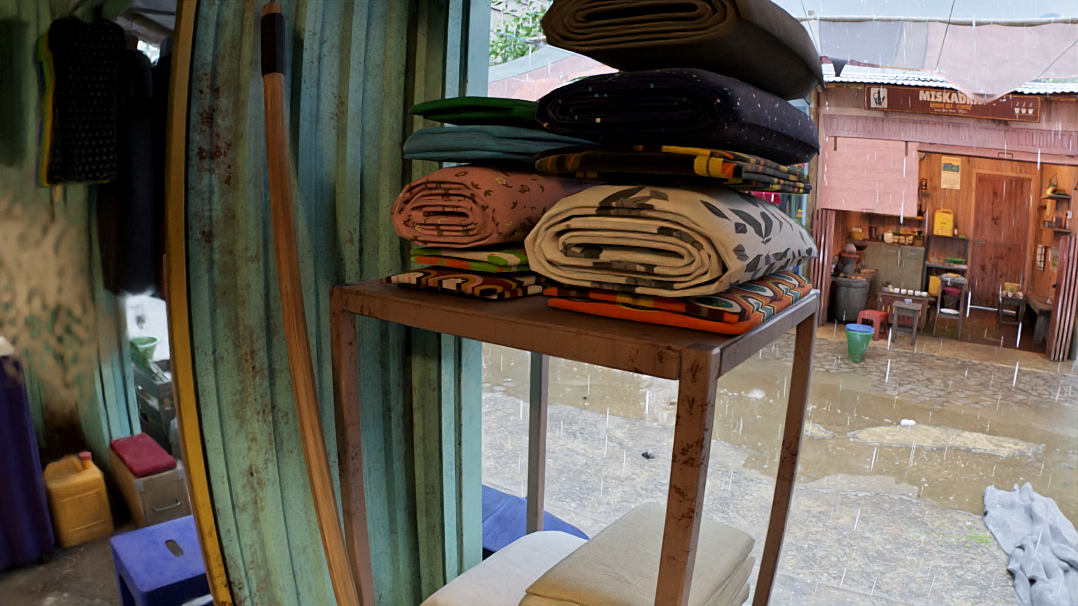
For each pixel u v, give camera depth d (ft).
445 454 3.101
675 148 1.661
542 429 3.588
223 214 2.197
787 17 1.852
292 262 2.131
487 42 2.962
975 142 17.915
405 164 2.923
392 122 2.779
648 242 1.730
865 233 29.347
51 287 1.605
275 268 2.423
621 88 1.673
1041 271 22.659
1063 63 12.251
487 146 2.018
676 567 1.640
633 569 2.403
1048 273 21.051
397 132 2.812
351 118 2.589
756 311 1.854
